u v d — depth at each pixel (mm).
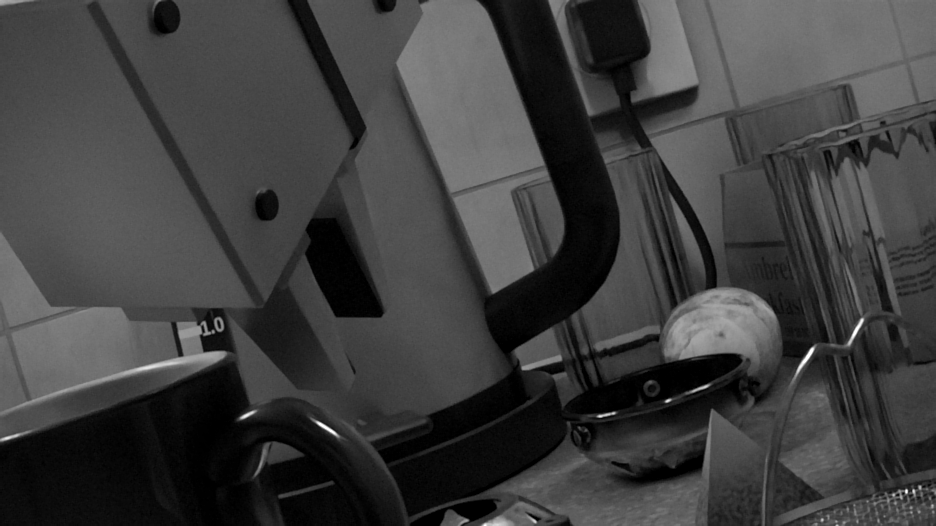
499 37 616
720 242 835
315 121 321
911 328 327
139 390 398
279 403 337
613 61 792
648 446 518
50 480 323
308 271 349
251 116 300
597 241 614
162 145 278
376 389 586
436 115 818
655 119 829
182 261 301
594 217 613
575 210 614
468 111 819
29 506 324
